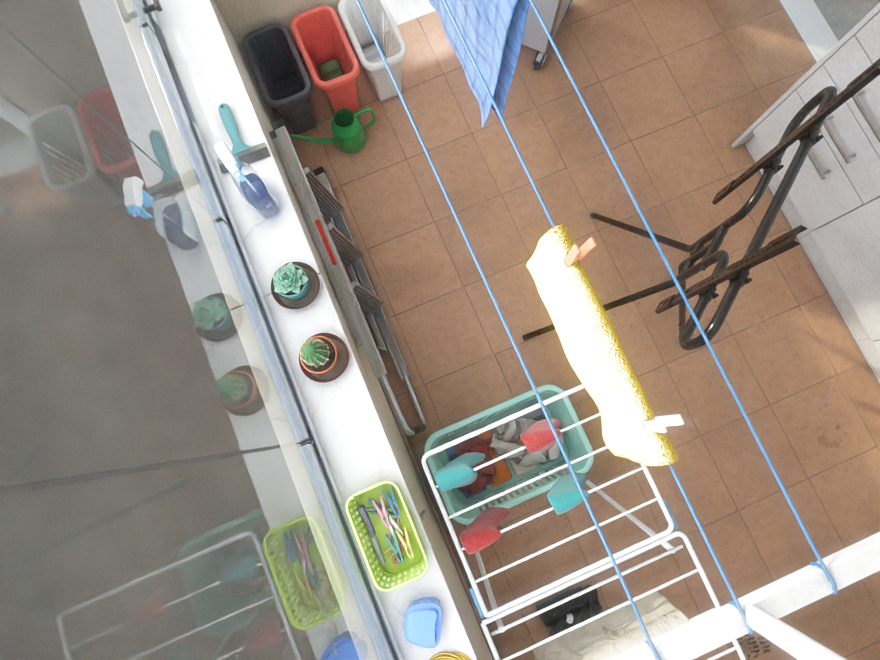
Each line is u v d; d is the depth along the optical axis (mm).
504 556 2119
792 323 2264
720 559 2113
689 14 2504
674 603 2087
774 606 535
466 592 2024
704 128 2410
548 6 2125
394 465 1252
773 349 2247
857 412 2202
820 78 1855
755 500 2148
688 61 2465
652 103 2432
